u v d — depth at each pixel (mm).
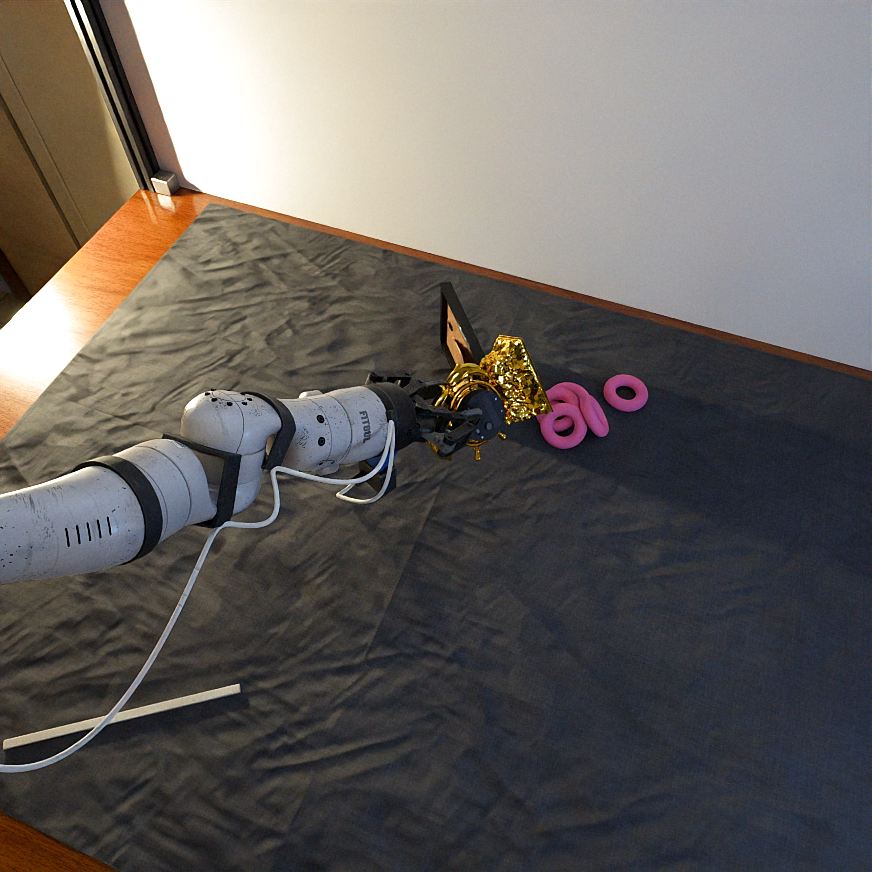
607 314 1345
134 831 864
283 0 1129
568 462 1160
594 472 1150
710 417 1211
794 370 1269
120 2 1244
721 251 1192
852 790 890
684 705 947
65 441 1182
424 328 1324
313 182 1407
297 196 1453
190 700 945
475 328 1324
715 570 1055
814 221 1092
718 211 1137
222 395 583
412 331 1320
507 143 1181
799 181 1052
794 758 911
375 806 880
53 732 922
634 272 1291
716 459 1164
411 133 1234
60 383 1251
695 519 1102
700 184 1113
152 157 1504
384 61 1147
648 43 980
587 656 984
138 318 1338
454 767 905
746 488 1133
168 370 1267
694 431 1195
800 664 978
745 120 1013
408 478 1143
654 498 1123
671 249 1224
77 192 1916
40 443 1180
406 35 1099
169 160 1508
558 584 1043
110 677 967
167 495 491
